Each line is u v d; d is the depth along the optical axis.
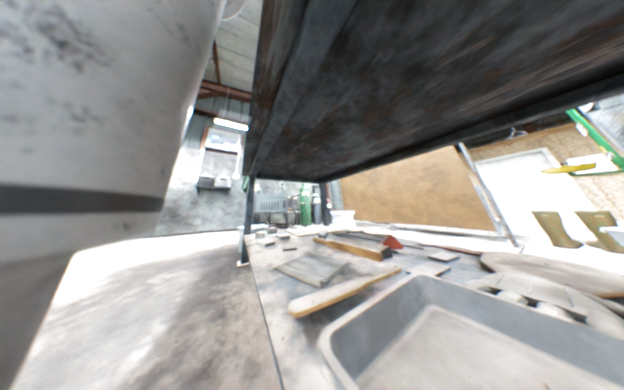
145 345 0.339
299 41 0.201
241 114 3.254
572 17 0.207
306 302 0.199
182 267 0.809
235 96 3.189
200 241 1.498
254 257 0.465
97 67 0.054
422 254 0.453
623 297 0.228
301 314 0.183
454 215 1.237
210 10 0.130
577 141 2.581
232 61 2.757
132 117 0.063
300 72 0.244
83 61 0.051
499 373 0.129
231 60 2.739
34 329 0.054
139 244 1.429
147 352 0.323
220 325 0.394
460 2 0.188
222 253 1.056
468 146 6.453
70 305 0.496
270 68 0.270
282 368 0.139
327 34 0.191
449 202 1.275
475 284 0.240
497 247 1.034
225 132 2.685
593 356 0.125
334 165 0.897
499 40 0.233
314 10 0.168
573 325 0.134
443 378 0.126
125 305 0.488
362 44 0.234
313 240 0.648
